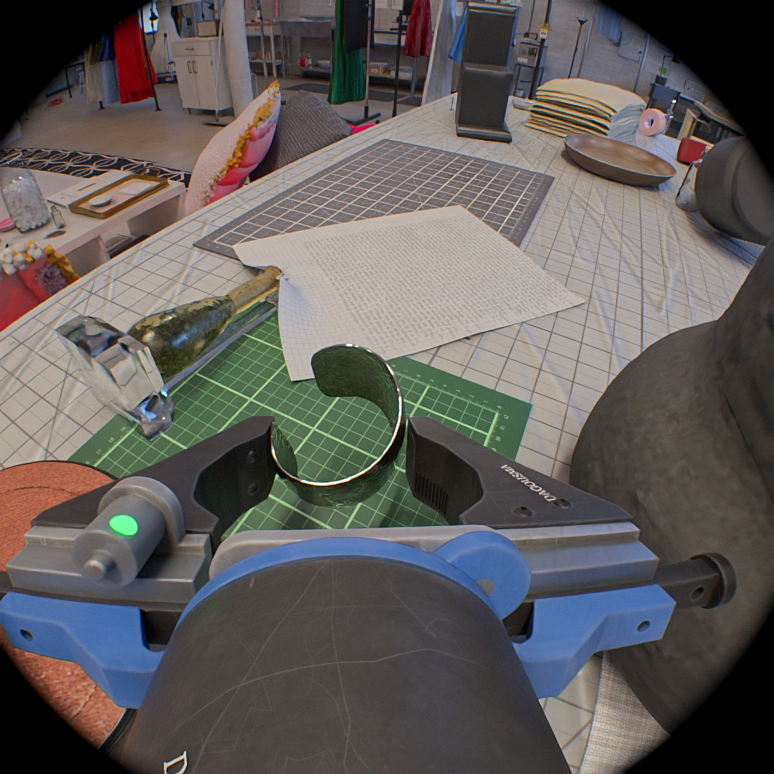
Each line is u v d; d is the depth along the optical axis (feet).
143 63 14.211
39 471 0.500
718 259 1.460
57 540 0.238
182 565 0.236
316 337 0.981
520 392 0.908
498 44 2.155
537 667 0.195
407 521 0.683
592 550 0.262
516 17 2.230
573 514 0.292
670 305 1.192
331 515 0.685
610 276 1.282
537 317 1.102
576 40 14.599
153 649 0.235
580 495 0.321
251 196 1.574
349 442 0.787
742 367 0.345
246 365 0.918
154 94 14.691
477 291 1.155
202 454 0.380
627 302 1.183
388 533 0.202
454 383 0.908
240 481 0.418
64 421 0.796
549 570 0.243
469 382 0.912
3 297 1.762
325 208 1.494
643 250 1.437
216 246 1.277
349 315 1.064
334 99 10.870
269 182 1.680
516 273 1.240
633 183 1.931
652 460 0.416
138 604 0.222
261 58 20.288
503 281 1.200
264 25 18.459
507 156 2.095
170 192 5.717
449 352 0.989
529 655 0.197
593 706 0.503
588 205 1.695
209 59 12.316
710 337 0.444
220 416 0.816
